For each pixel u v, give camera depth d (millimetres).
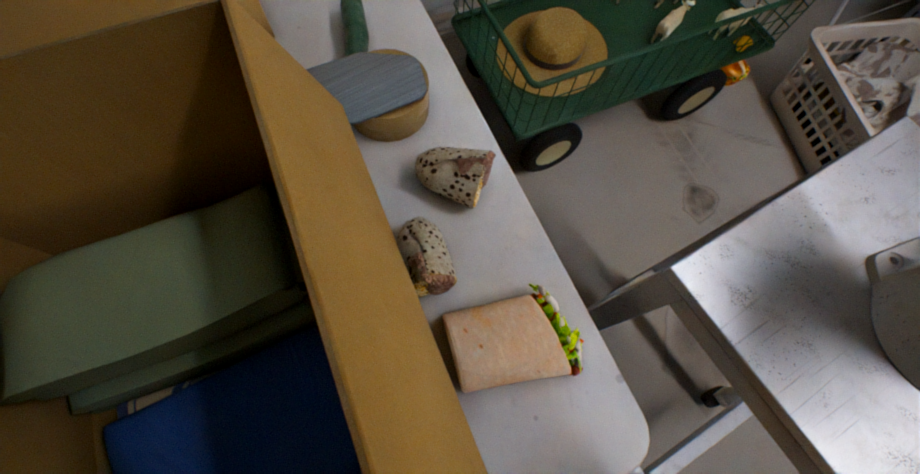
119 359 336
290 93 298
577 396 429
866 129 1138
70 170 353
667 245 1282
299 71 341
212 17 287
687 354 1163
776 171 1383
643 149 1409
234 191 467
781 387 384
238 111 368
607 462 407
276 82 284
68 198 380
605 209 1325
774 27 1620
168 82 317
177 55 301
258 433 389
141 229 389
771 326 405
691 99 1349
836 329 404
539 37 1110
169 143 370
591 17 1263
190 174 415
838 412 377
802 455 386
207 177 429
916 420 375
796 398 381
